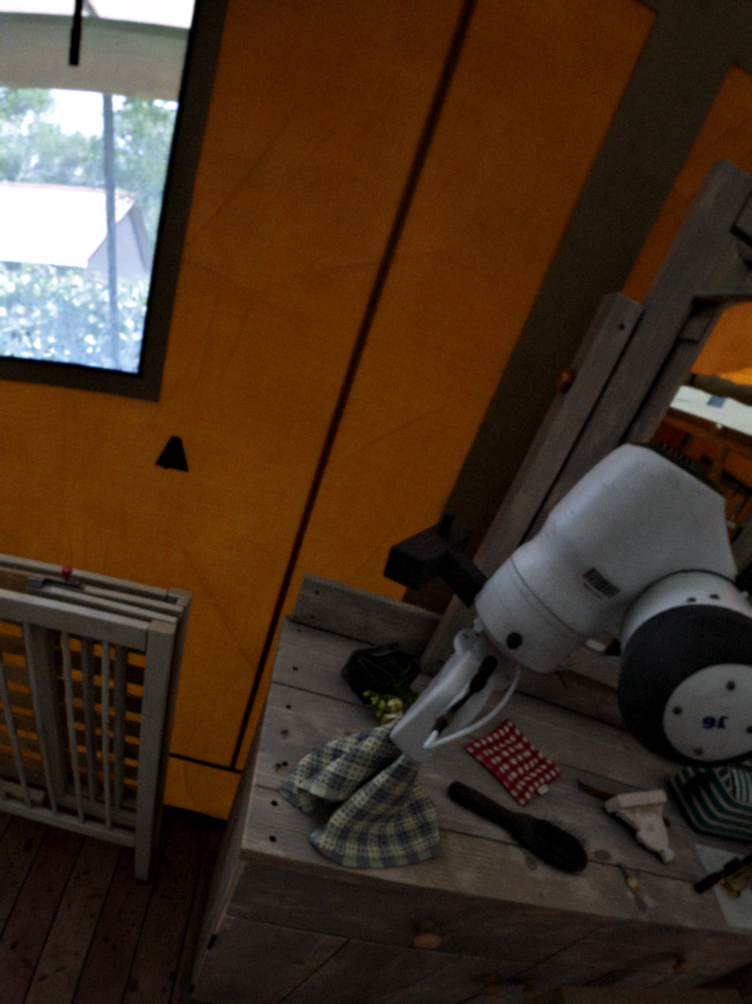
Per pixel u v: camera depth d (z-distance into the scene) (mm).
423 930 628
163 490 798
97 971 1136
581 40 277
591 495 257
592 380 456
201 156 426
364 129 388
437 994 878
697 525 228
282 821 547
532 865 591
